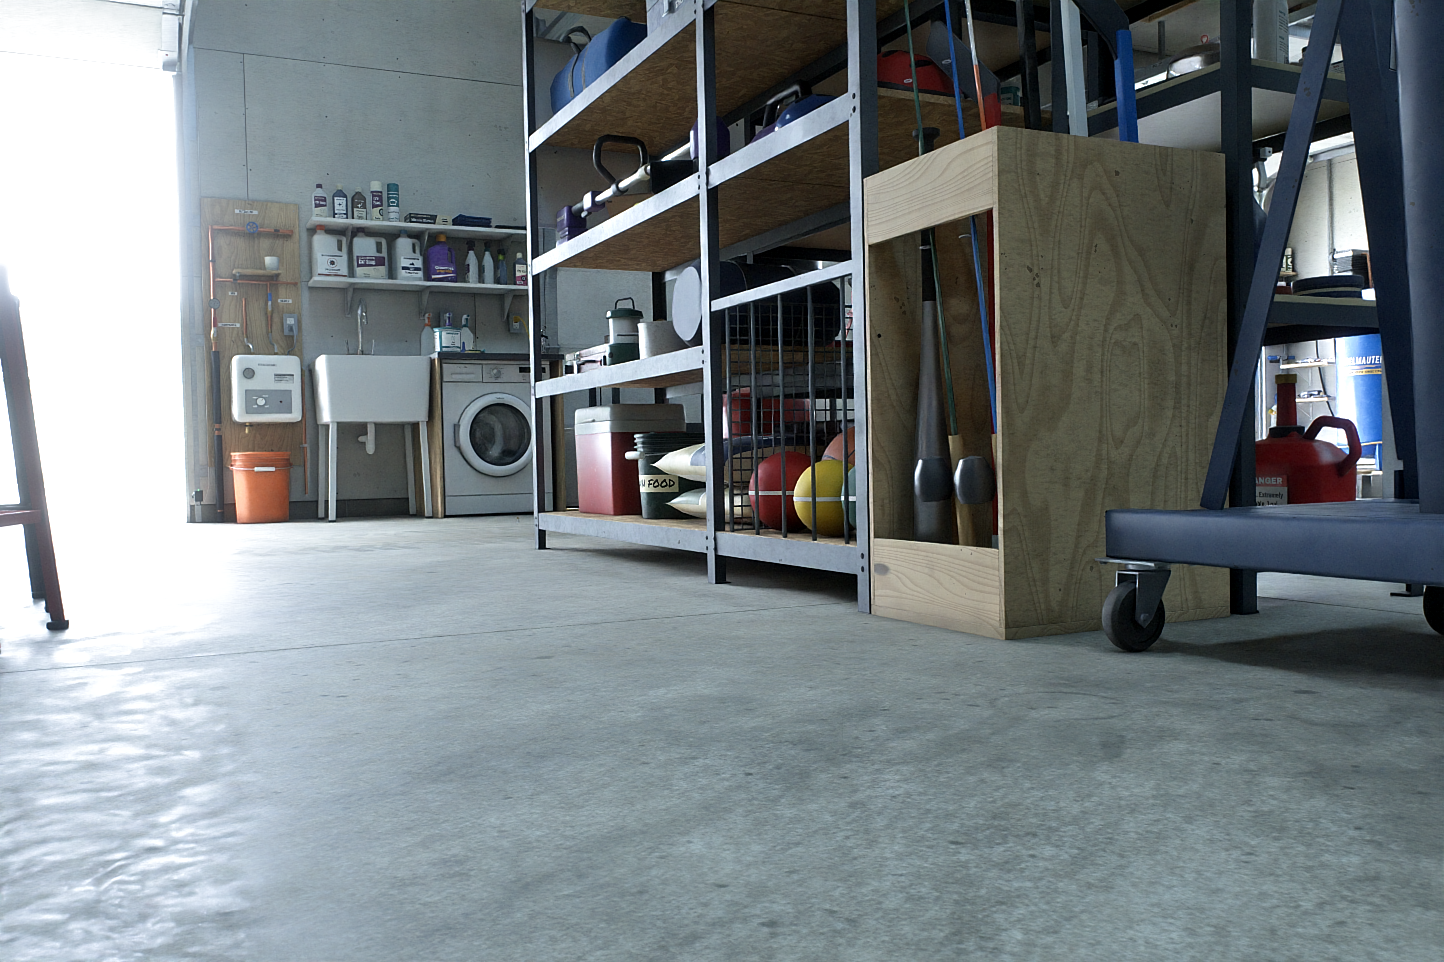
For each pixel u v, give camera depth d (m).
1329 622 1.945
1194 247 1.990
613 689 1.507
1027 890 0.786
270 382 6.328
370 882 0.828
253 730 1.316
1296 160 1.568
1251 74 2.043
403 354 6.906
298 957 0.704
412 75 6.908
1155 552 1.665
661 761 1.142
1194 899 0.764
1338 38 6.682
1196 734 1.204
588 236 3.442
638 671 1.632
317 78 6.683
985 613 1.871
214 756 1.201
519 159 7.186
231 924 0.757
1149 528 1.674
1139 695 1.401
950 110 2.275
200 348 6.443
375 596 2.640
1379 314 1.918
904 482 2.176
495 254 7.131
